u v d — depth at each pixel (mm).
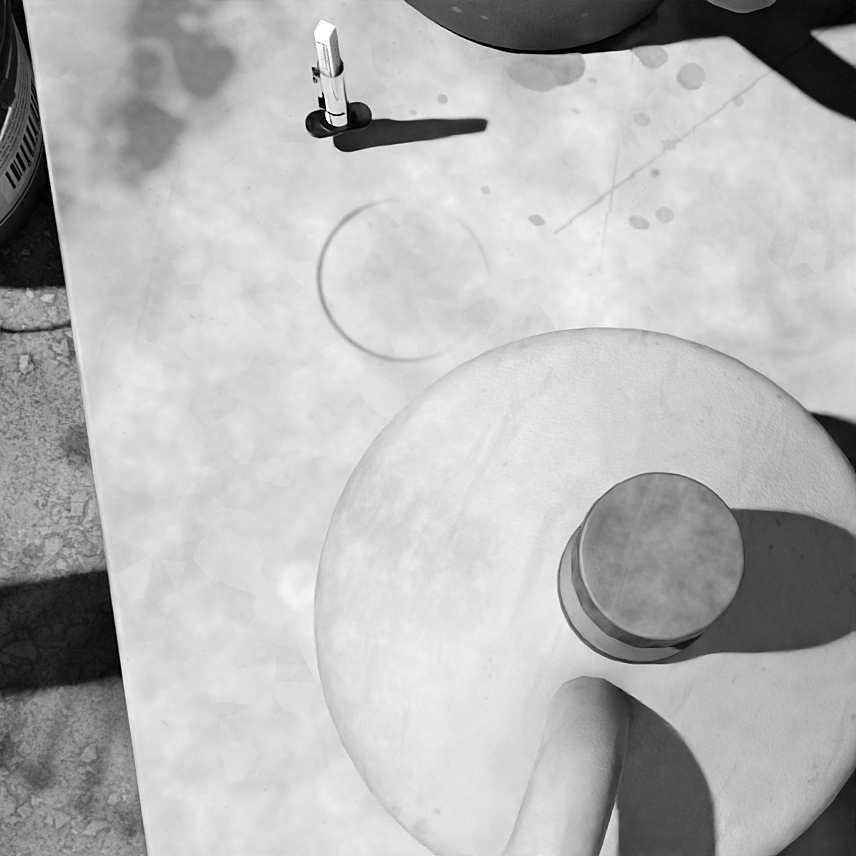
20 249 1420
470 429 469
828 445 500
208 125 637
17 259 1418
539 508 447
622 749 414
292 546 618
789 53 685
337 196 641
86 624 1382
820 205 677
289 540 618
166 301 623
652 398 475
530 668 440
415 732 455
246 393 623
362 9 655
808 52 687
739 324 663
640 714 443
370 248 640
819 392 664
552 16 631
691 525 388
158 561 608
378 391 632
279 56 646
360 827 606
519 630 440
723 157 673
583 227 657
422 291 642
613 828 458
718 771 460
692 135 672
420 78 655
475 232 649
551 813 392
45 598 1380
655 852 464
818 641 472
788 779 473
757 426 485
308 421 626
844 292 673
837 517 488
